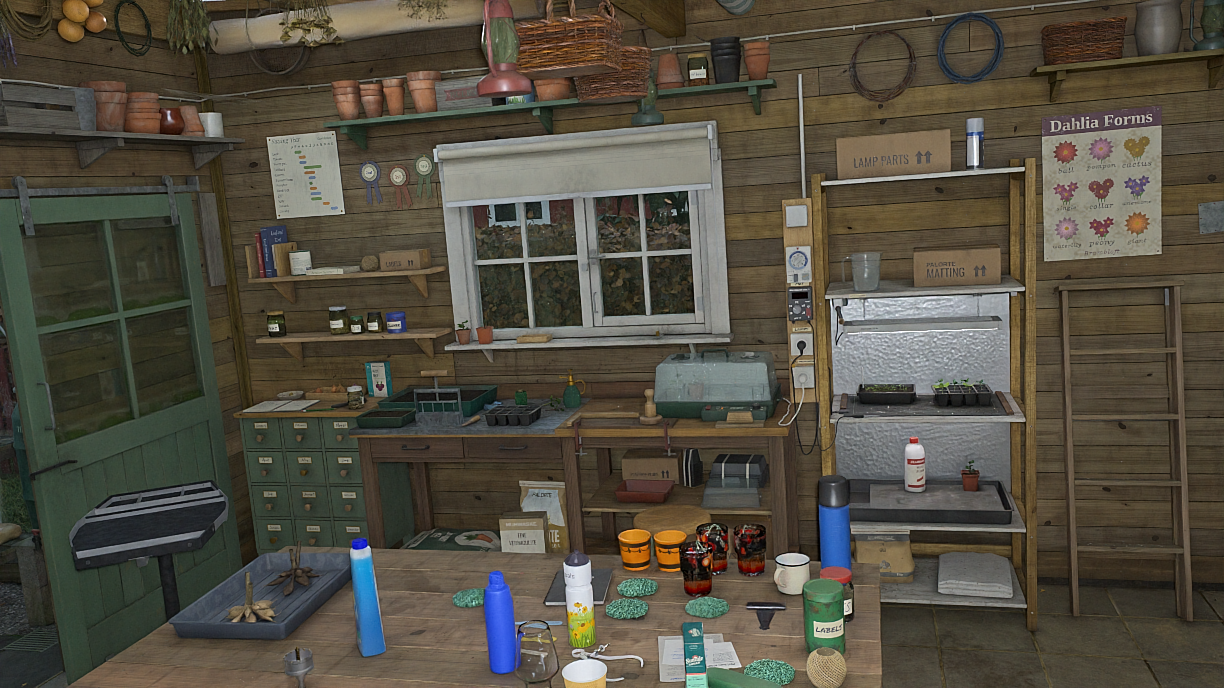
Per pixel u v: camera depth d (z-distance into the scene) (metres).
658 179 4.313
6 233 3.686
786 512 3.907
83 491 4.018
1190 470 4.031
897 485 4.249
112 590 4.155
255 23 4.168
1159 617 3.886
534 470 4.781
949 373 4.191
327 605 2.578
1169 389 3.893
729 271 4.369
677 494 4.240
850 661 2.085
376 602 2.275
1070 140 3.928
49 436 3.849
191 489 4.057
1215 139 3.803
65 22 2.886
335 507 4.636
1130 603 4.020
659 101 4.317
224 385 4.965
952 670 3.586
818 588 2.116
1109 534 4.155
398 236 4.750
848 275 4.241
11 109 3.529
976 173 3.604
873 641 2.166
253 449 4.697
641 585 2.536
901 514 3.927
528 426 4.143
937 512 3.889
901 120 4.078
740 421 3.893
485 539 4.570
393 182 4.694
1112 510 4.134
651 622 2.337
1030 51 3.911
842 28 4.065
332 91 4.539
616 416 4.136
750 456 4.355
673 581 2.570
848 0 4.049
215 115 4.703
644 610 2.388
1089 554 3.960
